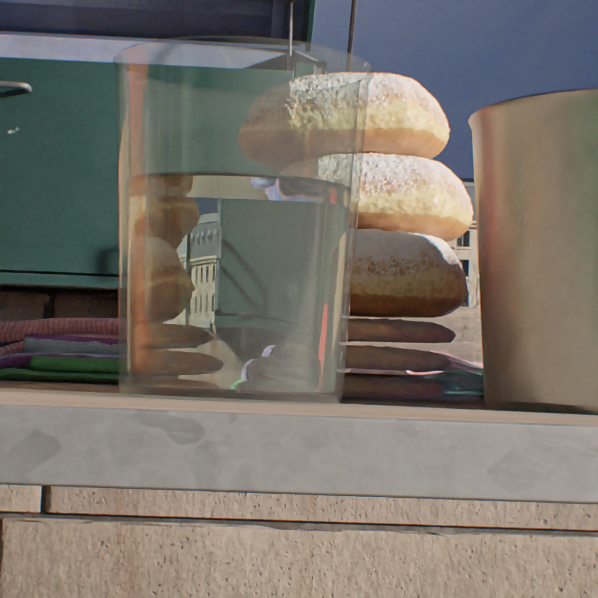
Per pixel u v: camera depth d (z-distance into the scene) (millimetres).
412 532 2300
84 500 2269
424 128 586
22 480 338
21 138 2177
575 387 436
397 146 586
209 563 2276
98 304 2283
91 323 708
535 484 345
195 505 2278
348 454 343
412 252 559
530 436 345
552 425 346
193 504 2278
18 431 339
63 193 2177
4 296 2279
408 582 2292
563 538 2308
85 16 2838
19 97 2179
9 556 2259
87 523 2270
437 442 344
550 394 442
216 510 2280
